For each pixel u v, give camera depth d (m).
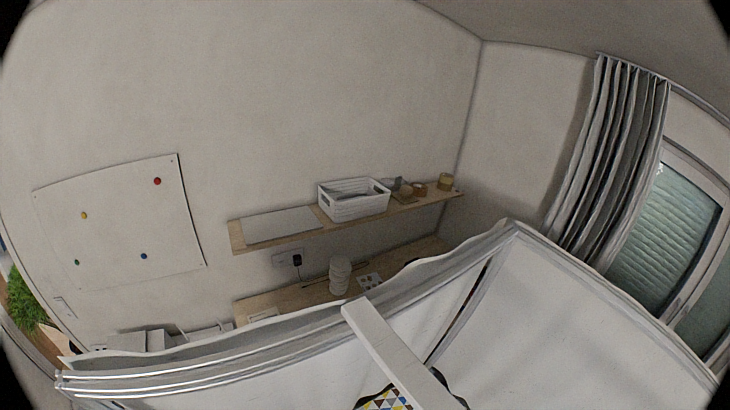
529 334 0.540
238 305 1.043
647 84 0.415
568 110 0.933
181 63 0.521
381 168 1.265
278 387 0.350
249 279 1.083
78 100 0.302
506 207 1.397
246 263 1.033
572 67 0.832
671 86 0.339
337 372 0.416
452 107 1.370
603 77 0.655
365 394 0.781
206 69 0.585
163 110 0.554
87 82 0.304
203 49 0.544
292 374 0.349
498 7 0.685
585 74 0.782
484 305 0.694
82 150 0.380
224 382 0.172
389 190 1.103
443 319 0.641
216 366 0.176
